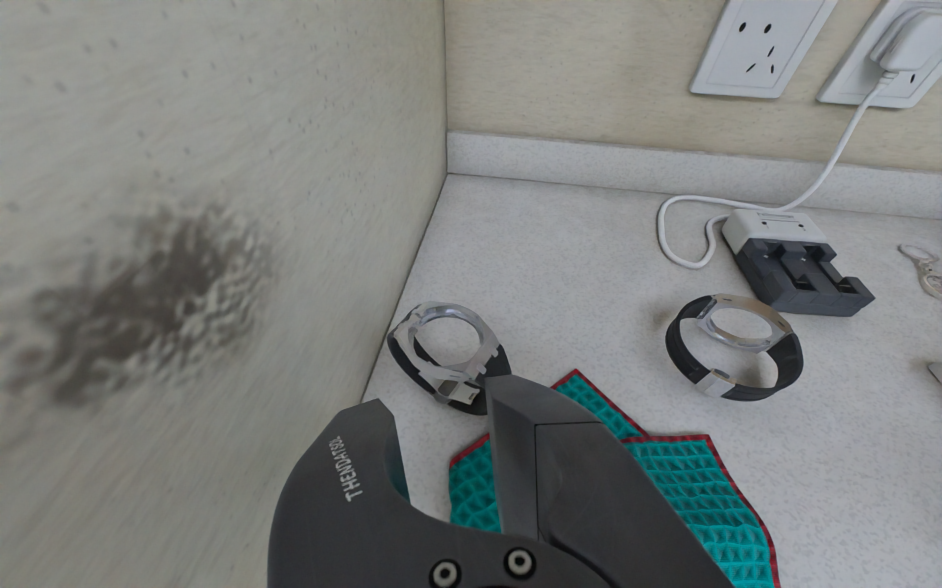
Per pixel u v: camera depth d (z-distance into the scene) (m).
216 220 0.110
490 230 0.379
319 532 0.068
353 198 0.202
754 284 0.324
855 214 0.413
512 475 0.116
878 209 0.409
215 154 0.106
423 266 0.340
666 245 0.359
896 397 0.259
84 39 0.072
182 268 0.100
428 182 0.369
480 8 0.337
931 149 0.368
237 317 0.124
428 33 0.304
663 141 0.400
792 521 0.206
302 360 0.170
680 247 0.367
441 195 0.421
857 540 0.200
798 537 0.201
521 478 0.111
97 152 0.077
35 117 0.066
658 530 0.062
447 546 0.062
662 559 0.057
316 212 0.165
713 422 0.244
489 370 0.198
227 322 0.120
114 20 0.077
